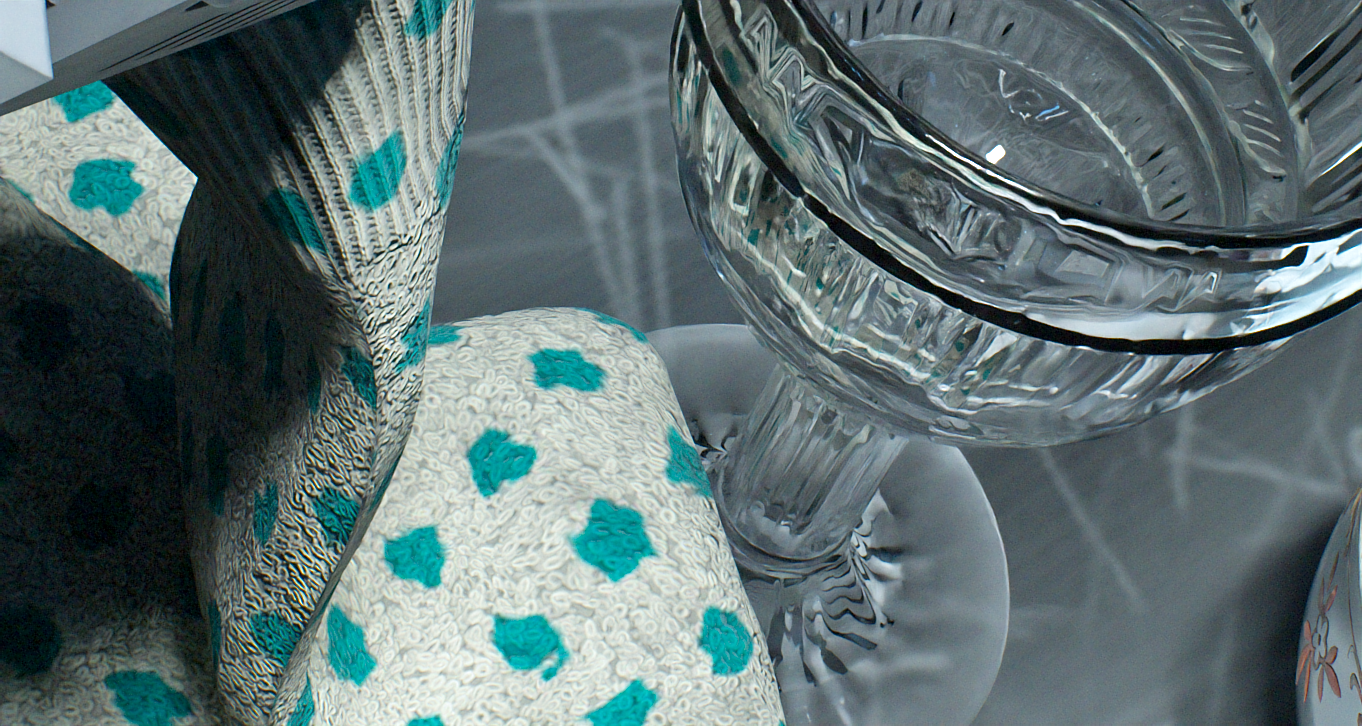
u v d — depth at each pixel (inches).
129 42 9.01
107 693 15.22
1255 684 17.28
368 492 13.02
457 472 15.61
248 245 14.12
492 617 15.23
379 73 11.83
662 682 15.14
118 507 15.60
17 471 15.42
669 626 15.29
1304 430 18.16
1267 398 18.21
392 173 12.07
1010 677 16.96
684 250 17.80
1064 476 17.65
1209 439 17.98
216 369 14.36
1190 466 17.87
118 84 11.84
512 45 18.21
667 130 18.17
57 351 15.68
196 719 15.33
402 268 12.32
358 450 12.87
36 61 7.32
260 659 13.88
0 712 15.05
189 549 14.82
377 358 12.45
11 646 15.15
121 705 15.22
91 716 15.15
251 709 14.12
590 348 16.10
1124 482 17.72
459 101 12.45
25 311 15.66
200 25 9.66
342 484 13.05
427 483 15.57
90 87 17.07
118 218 16.70
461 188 17.67
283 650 13.75
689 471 15.88
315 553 13.36
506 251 17.54
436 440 15.71
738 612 15.53
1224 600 17.49
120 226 16.68
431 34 11.99
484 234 17.56
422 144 12.20
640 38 18.44
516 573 15.35
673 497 15.67
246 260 14.13
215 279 14.53
